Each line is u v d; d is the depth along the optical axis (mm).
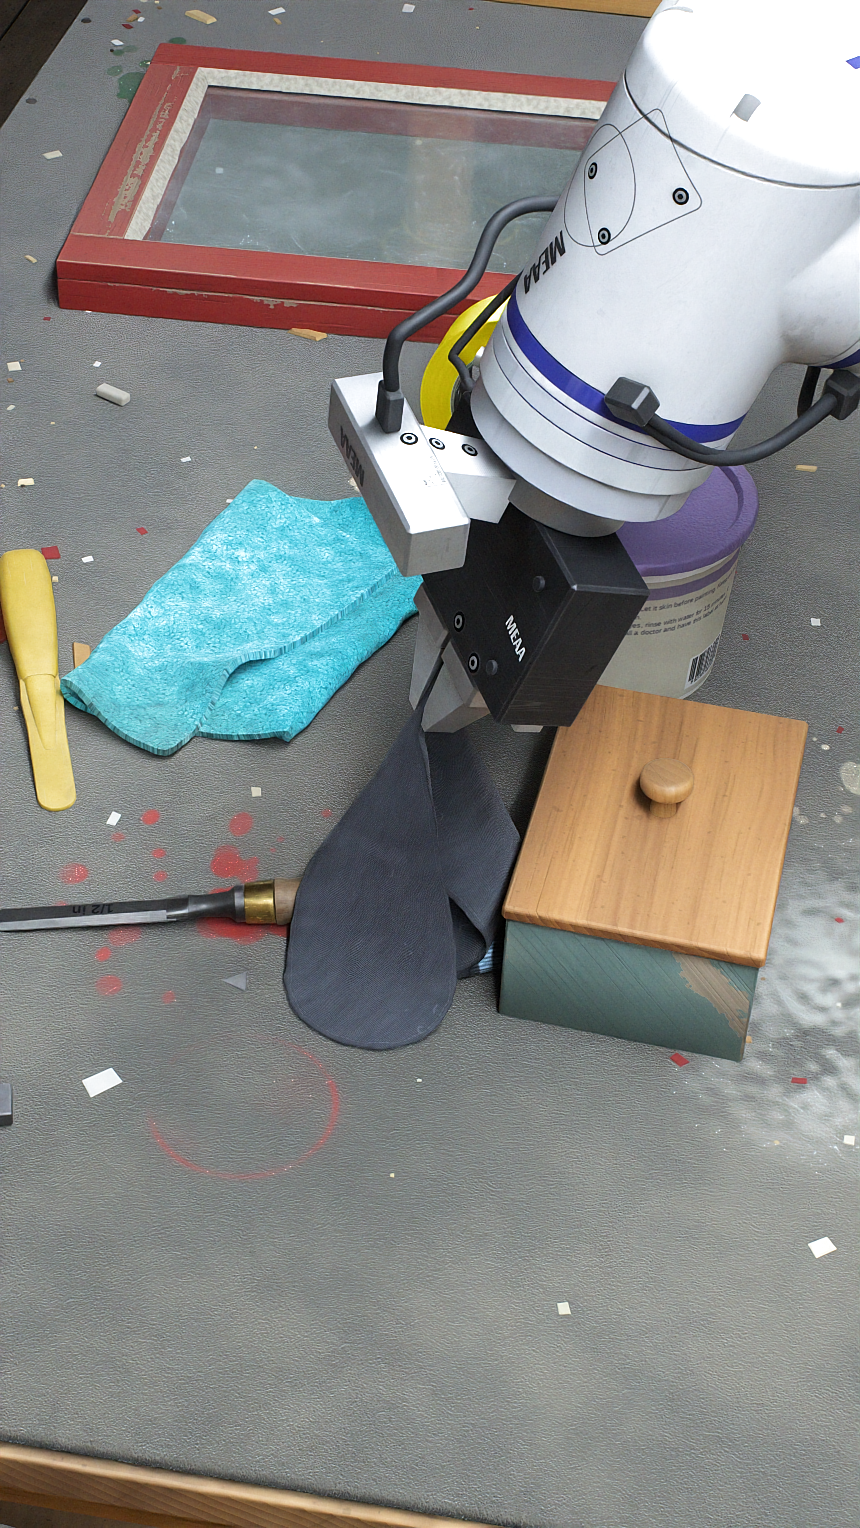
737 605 1300
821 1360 927
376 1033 1045
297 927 1075
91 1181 980
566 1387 913
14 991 1059
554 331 859
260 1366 915
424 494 878
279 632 1244
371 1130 1007
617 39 1856
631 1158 1001
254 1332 927
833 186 807
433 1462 886
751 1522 872
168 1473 887
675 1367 922
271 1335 926
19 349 1472
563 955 1027
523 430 881
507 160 1692
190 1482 884
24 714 1192
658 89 805
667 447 864
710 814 1066
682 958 1012
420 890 1041
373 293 1478
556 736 1105
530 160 1694
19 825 1142
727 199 805
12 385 1440
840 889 1131
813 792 1184
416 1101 1020
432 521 869
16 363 1458
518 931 1024
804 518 1366
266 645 1232
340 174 1666
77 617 1268
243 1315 932
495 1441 894
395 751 1027
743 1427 903
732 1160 1002
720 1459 892
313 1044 1042
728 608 1297
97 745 1189
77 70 1776
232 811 1156
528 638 922
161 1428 892
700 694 1239
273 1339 924
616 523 928
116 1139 997
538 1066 1038
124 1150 993
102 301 1503
